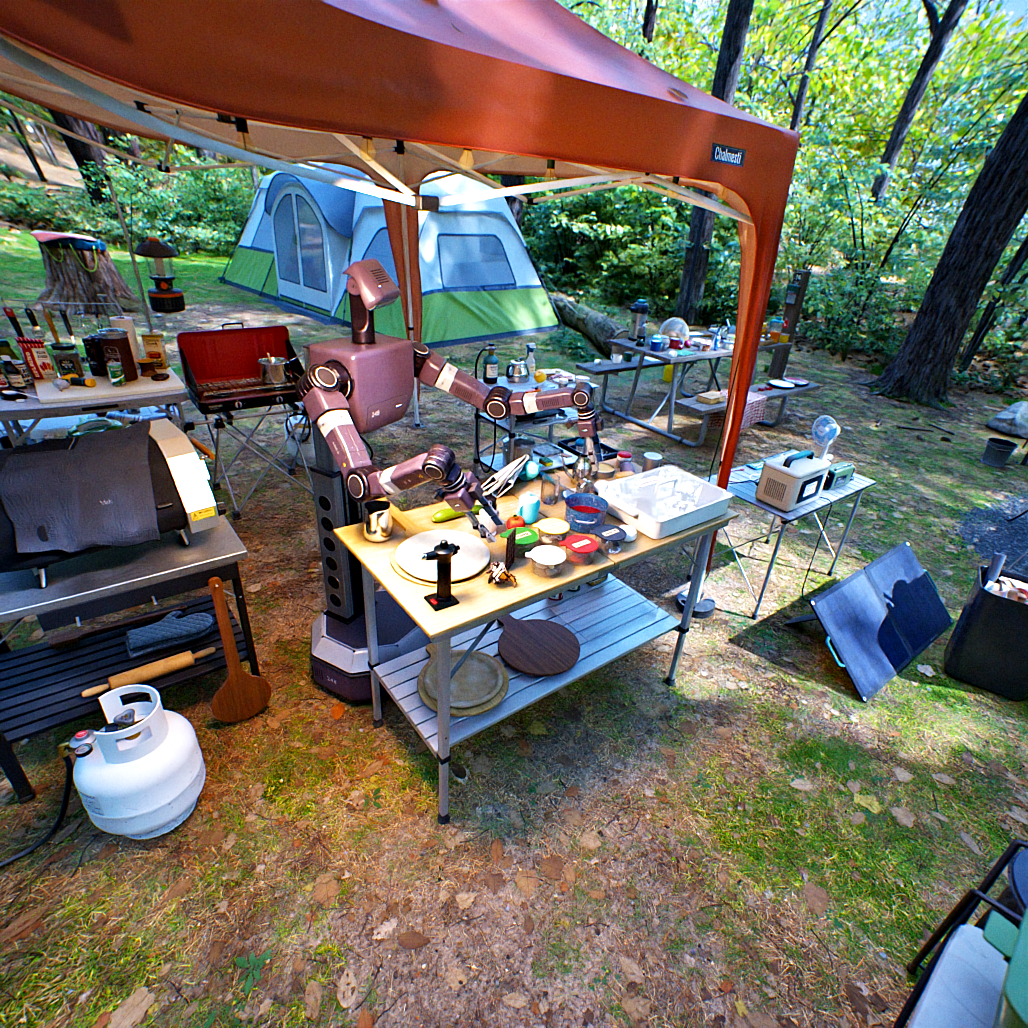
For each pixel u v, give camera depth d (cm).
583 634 239.7
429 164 395.8
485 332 830.0
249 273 1027.6
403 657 220.3
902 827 209.6
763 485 285.7
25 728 190.7
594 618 249.4
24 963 161.8
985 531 424.8
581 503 209.3
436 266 774.8
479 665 215.9
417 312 468.3
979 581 265.8
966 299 665.9
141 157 1873.3
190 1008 151.7
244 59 109.0
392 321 772.2
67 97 316.2
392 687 207.6
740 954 169.5
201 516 189.6
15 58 99.6
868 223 1746.7
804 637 300.8
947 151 962.0
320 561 325.8
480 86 134.9
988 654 267.6
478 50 152.7
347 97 120.2
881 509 443.0
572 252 1353.0
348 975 157.6
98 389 299.1
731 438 264.6
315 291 874.5
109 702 177.8
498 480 226.6
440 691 169.6
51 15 97.8
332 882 178.2
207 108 108.2
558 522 193.6
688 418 595.9
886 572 308.5
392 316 772.6
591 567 182.0
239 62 108.7
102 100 104.1
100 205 1393.1
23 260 1069.1
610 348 774.9
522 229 1601.9
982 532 423.7
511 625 238.0
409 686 208.0
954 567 375.5
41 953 163.2
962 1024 98.8
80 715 195.9
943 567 374.7
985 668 270.9
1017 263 808.5
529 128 146.2
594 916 176.1
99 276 780.9
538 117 146.6
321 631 238.4
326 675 236.1
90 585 177.8
